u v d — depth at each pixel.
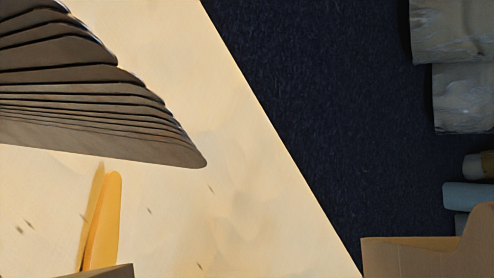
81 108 0.198
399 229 3.013
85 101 0.195
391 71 2.921
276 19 2.237
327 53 2.499
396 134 2.973
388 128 2.910
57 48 0.179
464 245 0.109
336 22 2.545
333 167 2.550
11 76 0.196
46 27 0.174
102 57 0.177
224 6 2.023
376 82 2.813
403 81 3.017
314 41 2.426
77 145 0.216
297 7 2.334
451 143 3.480
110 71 0.181
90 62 0.181
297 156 2.353
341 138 2.593
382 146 2.868
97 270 0.157
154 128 0.196
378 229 2.852
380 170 2.858
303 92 2.376
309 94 2.407
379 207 2.856
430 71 3.250
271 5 2.213
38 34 0.177
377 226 2.845
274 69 2.234
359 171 2.712
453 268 0.114
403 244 0.139
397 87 2.971
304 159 2.389
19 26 0.177
